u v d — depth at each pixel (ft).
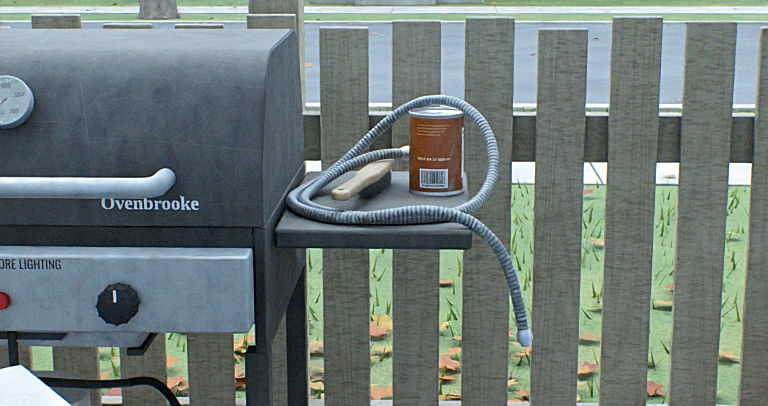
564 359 7.505
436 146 5.586
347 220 5.072
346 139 7.281
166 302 4.858
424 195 5.646
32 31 5.762
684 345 7.453
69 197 4.695
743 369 7.467
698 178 7.236
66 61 5.050
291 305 6.384
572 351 7.492
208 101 4.939
